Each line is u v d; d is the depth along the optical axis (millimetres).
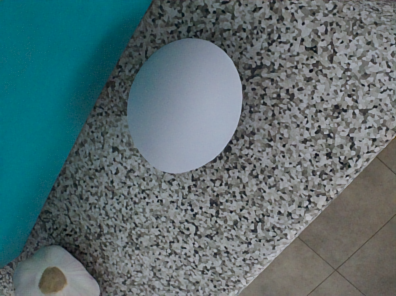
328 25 294
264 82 314
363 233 1319
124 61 337
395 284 1331
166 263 371
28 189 339
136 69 336
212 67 272
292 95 311
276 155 324
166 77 266
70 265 374
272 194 332
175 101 265
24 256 415
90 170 369
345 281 1369
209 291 367
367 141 306
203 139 276
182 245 362
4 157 277
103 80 334
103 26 283
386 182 1267
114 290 394
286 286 1424
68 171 375
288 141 320
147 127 271
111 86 345
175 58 270
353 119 305
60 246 398
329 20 294
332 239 1347
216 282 363
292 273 1408
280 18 301
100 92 343
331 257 1362
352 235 1329
